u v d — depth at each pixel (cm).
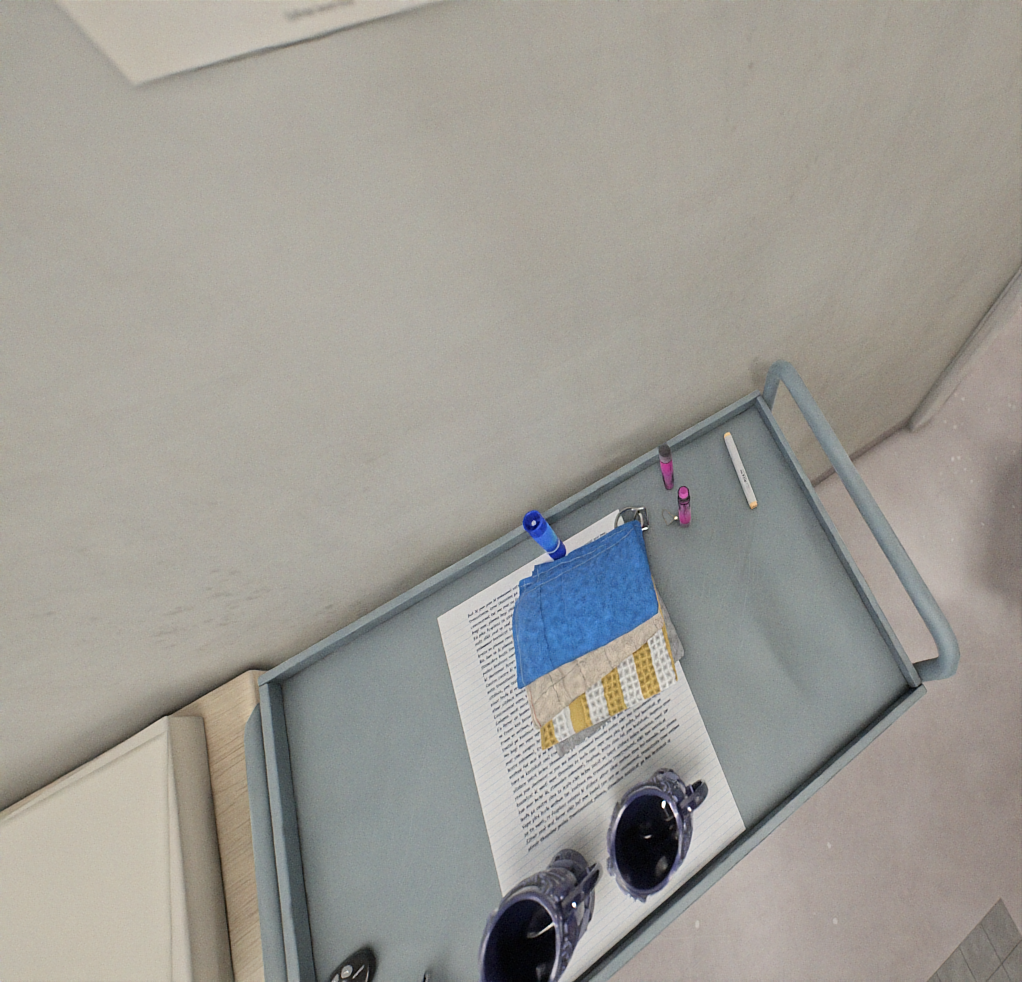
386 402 41.1
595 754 51.9
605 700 51.4
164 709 54.5
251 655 56.3
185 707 54.6
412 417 43.9
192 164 24.1
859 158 52.8
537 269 39.9
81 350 27.0
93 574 37.4
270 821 46.5
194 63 21.6
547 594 53.7
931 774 135.3
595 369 53.6
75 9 19.0
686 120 37.7
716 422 67.1
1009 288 121.0
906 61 46.2
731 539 62.2
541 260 39.5
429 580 55.8
